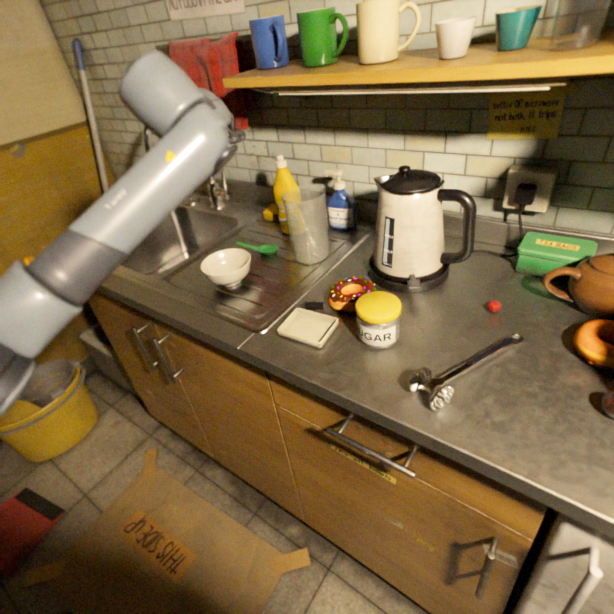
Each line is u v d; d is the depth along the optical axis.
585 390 0.612
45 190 1.681
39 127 1.608
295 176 1.241
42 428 1.581
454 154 0.924
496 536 0.675
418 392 0.651
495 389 0.635
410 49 0.860
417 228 0.796
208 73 1.133
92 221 0.407
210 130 0.435
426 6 0.802
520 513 0.606
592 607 0.610
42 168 1.652
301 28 0.805
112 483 1.545
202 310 0.912
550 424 0.575
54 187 1.706
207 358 0.990
